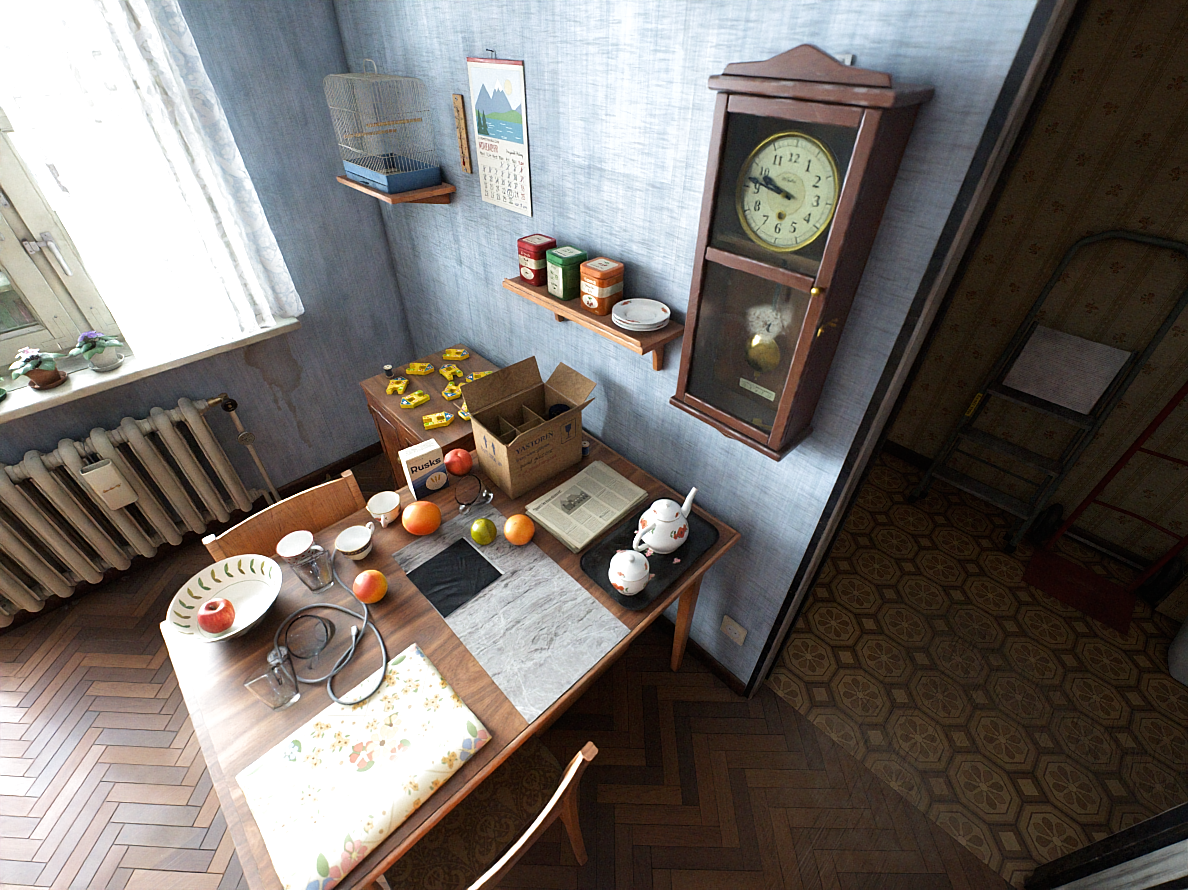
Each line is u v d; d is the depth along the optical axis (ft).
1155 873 3.296
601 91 3.726
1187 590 6.437
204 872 4.603
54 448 5.930
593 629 3.845
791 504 4.136
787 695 5.898
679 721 5.674
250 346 6.906
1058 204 6.243
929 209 2.604
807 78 2.370
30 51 3.989
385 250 7.571
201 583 3.885
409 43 5.112
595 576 4.206
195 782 5.160
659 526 4.205
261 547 4.406
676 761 5.362
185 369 6.498
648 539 4.267
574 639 3.781
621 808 5.033
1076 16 2.183
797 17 2.649
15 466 5.487
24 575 6.115
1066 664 6.177
